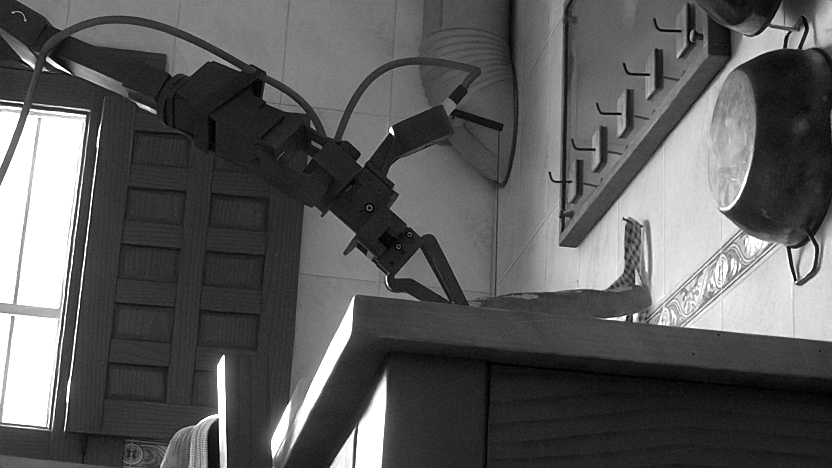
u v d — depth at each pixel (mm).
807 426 1022
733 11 2123
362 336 965
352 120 3972
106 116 3793
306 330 3784
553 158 3414
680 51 2496
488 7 3896
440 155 3981
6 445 3558
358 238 1353
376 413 1010
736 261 2273
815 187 1963
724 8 2132
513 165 3795
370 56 4035
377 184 1416
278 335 3664
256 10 4024
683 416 1010
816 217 1987
